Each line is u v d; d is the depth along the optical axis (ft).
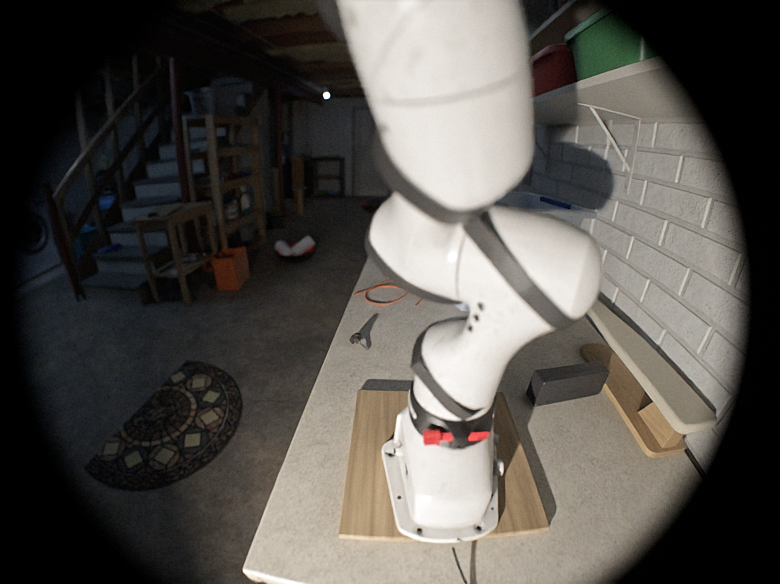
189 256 8.624
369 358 2.373
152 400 4.757
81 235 8.091
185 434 4.240
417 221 0.823
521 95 0.516
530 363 2.325
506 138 0.566
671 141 1.728
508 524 1.188
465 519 1.161
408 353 2.440
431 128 0.553
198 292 8.663
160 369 5.546
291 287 9.095
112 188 9.212
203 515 3.156
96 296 7.867
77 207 13.372
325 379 2.145
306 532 1.193
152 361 5.737
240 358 6.077
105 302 7.897
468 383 1.119
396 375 2.207
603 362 2.231
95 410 4.336
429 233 0.864
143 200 9.142
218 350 6.262
